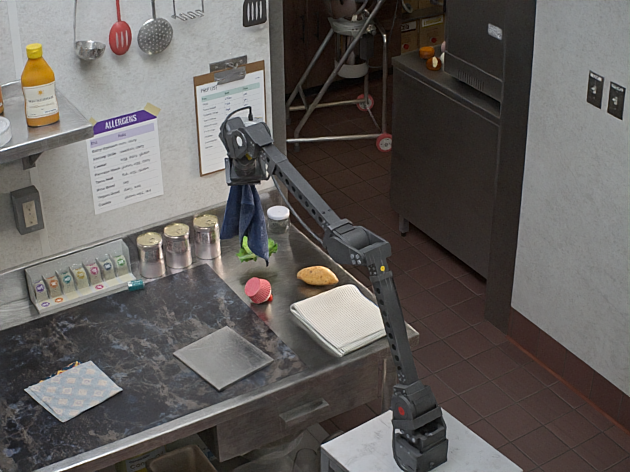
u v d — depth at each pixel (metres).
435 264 4.745
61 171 2.891
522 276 4.077
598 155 3.508
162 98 2.963
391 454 2.509
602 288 3.676
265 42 3.061
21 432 2.482
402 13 6.481
